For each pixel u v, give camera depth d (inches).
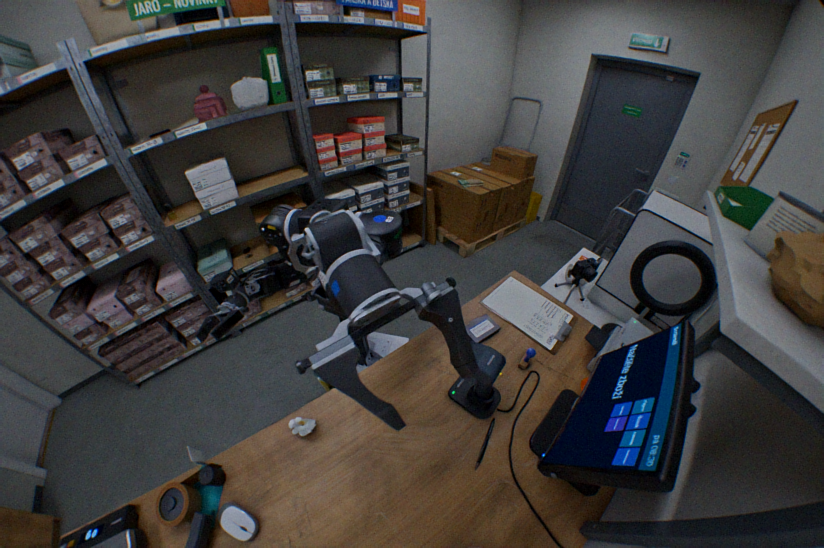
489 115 99.32
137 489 34.29
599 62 67.07
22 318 30.76
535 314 31.68
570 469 12.23
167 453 41.78
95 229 31.37
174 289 49.45
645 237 27.97
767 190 17.11
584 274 33.55
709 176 52.23
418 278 87.60
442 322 9.18
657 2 37.50
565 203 112.94
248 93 40.01
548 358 26.88
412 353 28.01
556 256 97.97
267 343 67.26
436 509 16.65
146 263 47.81
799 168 11.18
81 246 30.61
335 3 35.22
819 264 2.76
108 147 28.25
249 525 14.23
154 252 51.79
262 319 73.92
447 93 80.33
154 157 40.92
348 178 76.87
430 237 101.16
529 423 21.60
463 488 17.80
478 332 29.25
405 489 17.89
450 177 90.87
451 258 96.14
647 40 46.04
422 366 26.77
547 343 28.22
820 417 2.34
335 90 48.03
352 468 19.10
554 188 106.10
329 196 65.85
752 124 29.26
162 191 46.01
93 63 20.64
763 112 23.10
